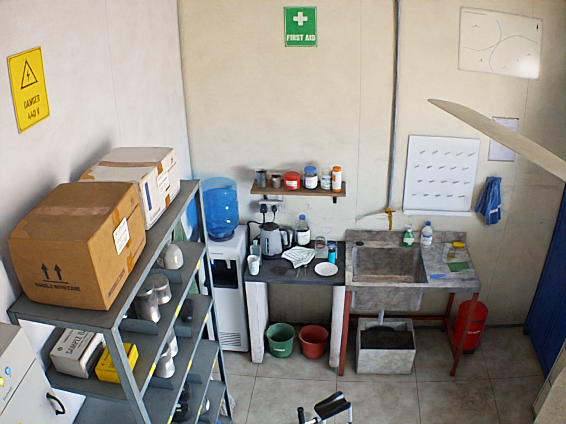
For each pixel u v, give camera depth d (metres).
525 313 3.516
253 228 3.441
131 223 1.471
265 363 3.470
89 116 1.804
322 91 2.895
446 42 2.622
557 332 2.838
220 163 3.226
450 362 3.336
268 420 2.977
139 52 2.246
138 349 1.607
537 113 2.729
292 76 2.873
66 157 1.649
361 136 3.004
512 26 2.483
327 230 3.371
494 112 2.784
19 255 1.229
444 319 3.593
